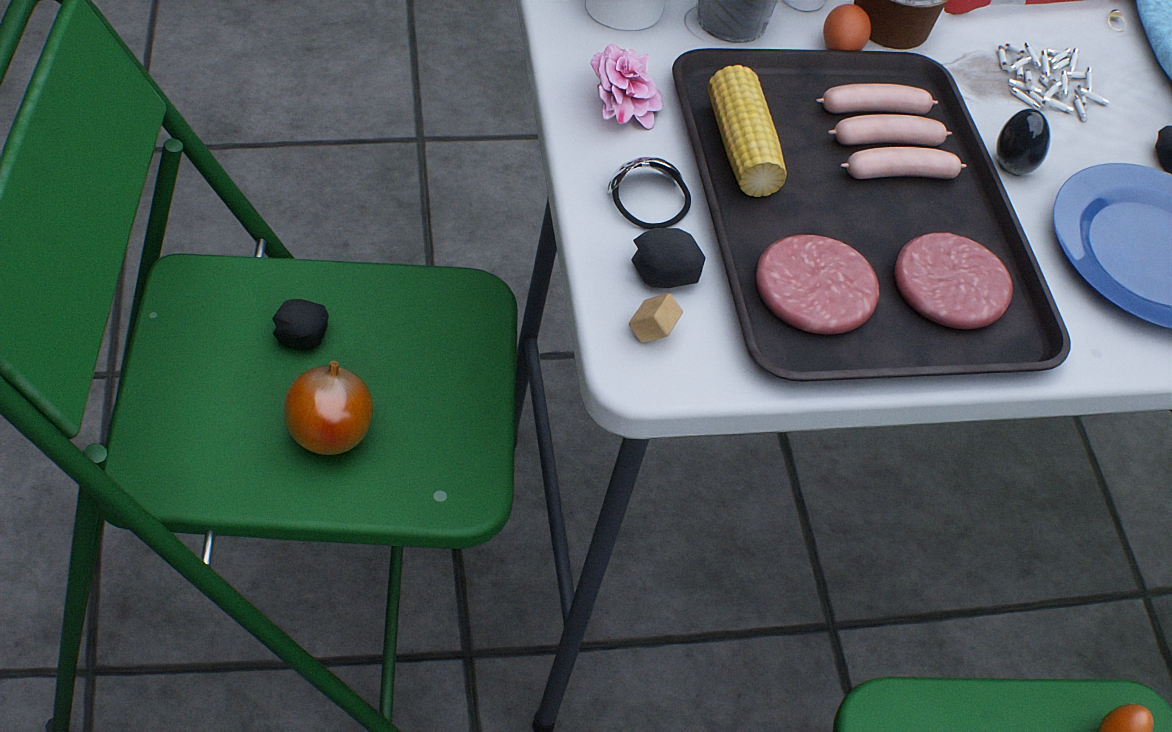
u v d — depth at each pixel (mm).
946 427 1988
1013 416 1096
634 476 1246
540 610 1743
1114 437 2009
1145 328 1137
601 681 1691
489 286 1456
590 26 1305
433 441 1328
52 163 1137
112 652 1641
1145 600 1835
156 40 2347
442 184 2187
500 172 2217
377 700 1644
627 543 1817
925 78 1303
